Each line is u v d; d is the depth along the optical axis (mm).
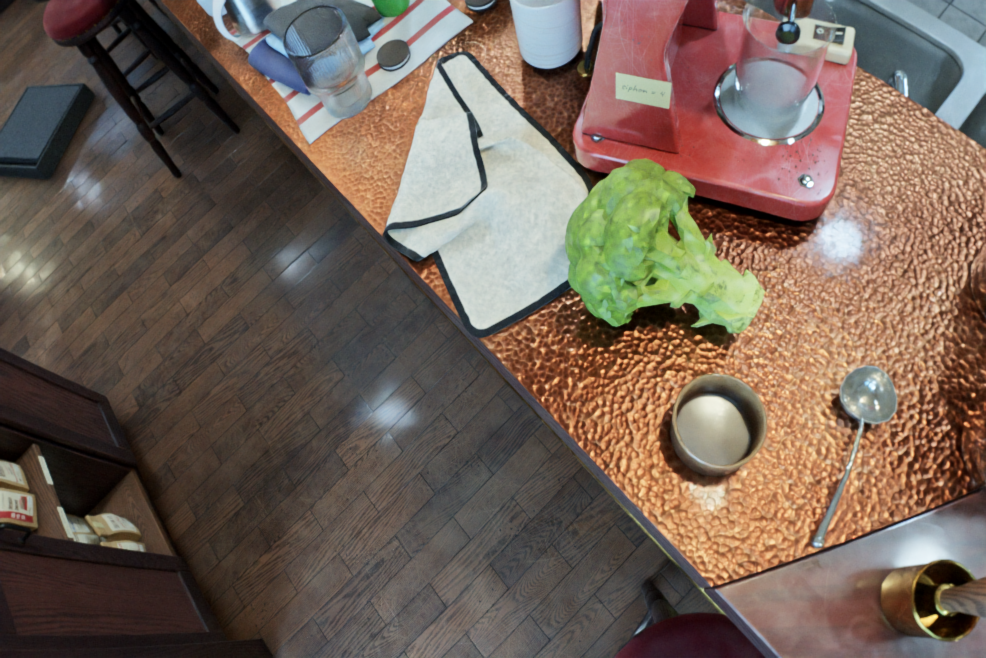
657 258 476
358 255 1930
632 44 476
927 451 459
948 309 497
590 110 566
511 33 735
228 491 1712
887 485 457
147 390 1912
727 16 623
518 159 649
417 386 1710
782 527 465
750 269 552
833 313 520
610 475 510
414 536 1550
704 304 501
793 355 514
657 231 460
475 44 740
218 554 1645
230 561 1630
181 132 2363
